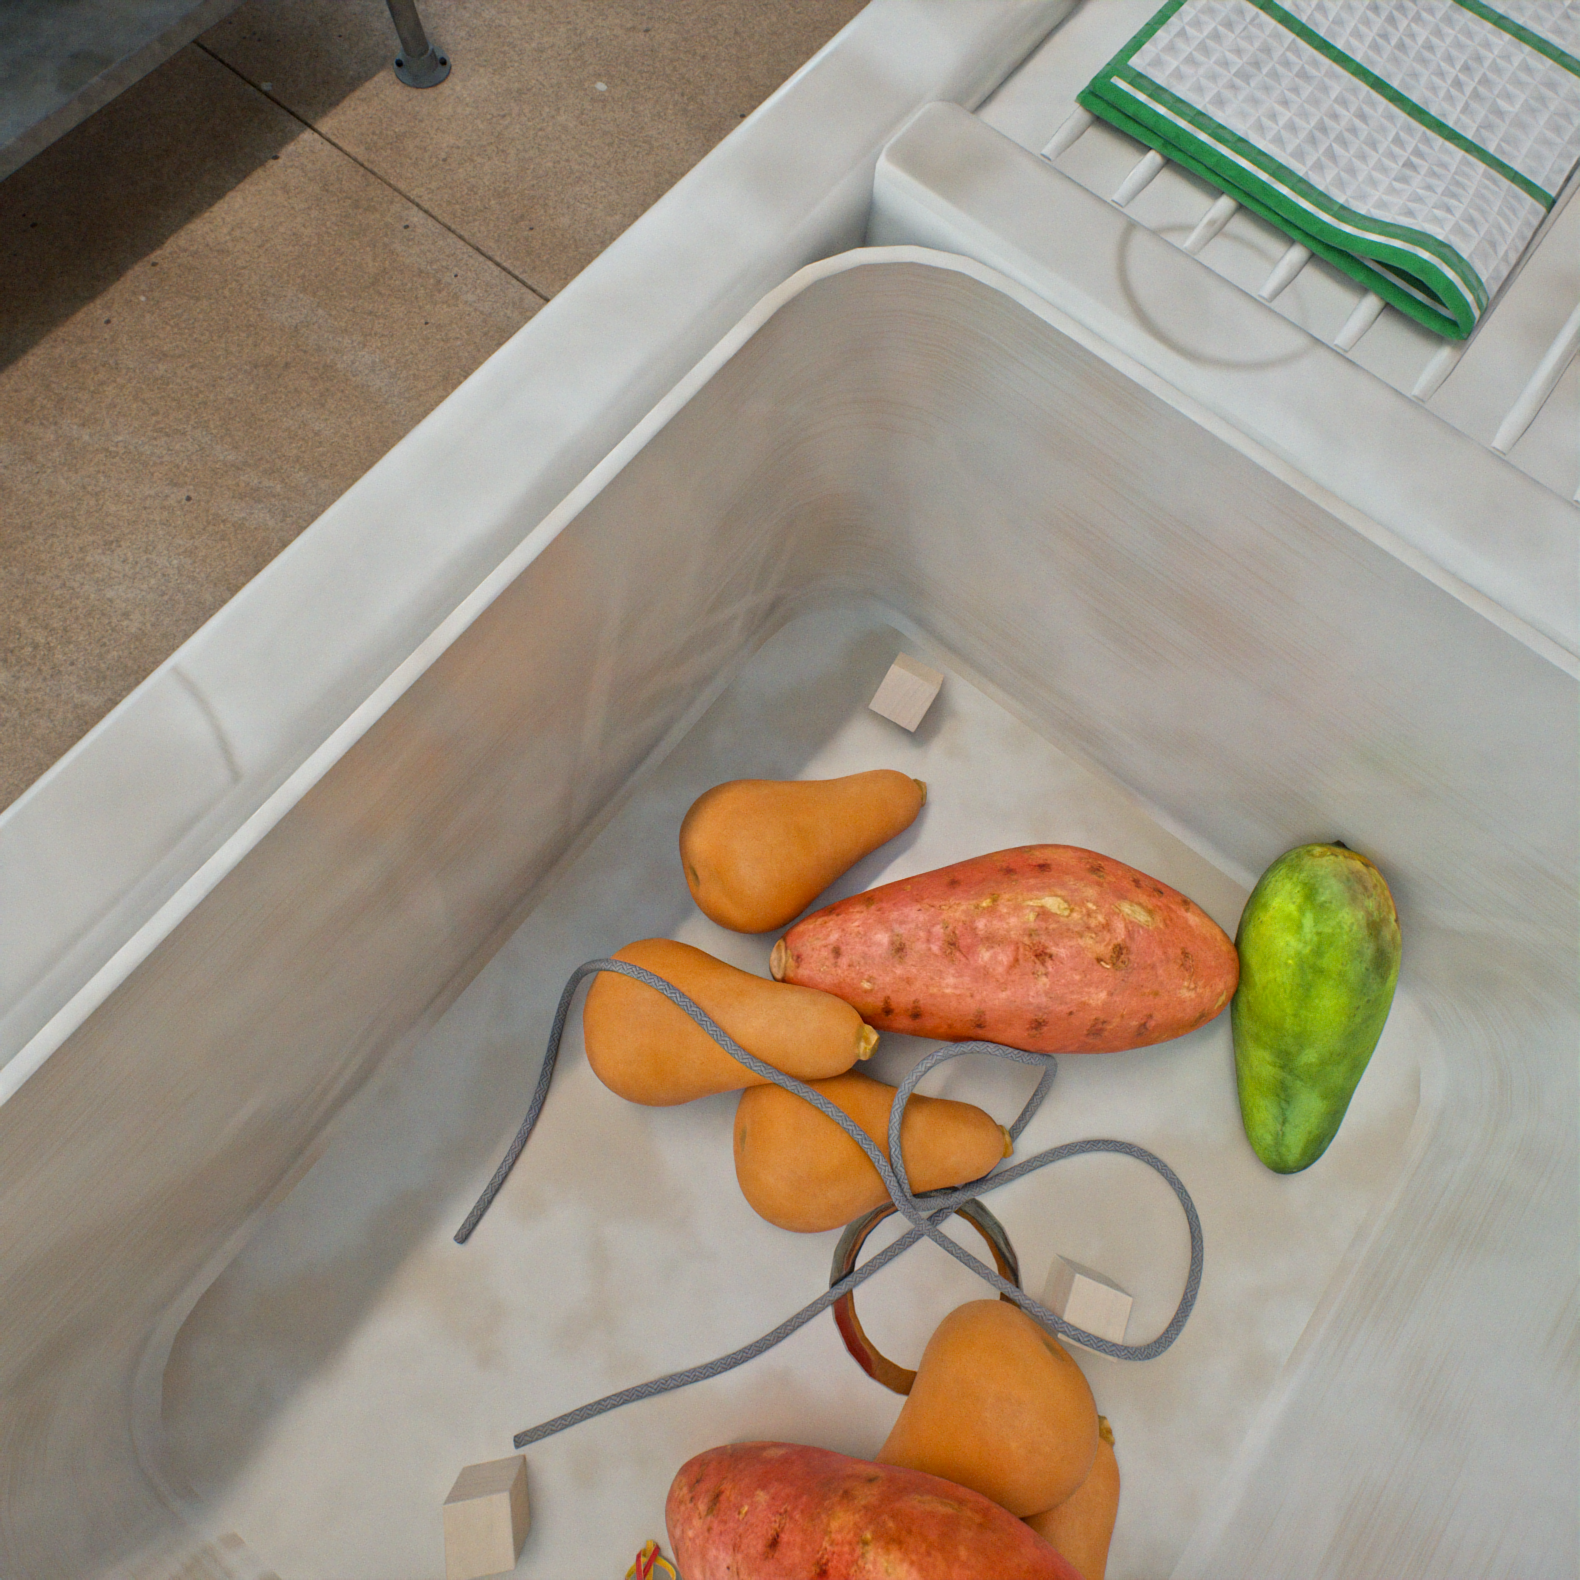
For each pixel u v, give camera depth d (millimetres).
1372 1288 365
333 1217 364
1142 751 396
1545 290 280
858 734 428
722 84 1435
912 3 276
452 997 387
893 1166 326
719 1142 378
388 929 297
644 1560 338
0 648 1139
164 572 1176
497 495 226
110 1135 234
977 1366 313
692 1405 353
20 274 1281
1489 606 237
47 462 1208
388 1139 372
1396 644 263
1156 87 281
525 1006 388
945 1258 371
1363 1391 339
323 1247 361
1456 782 289
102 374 1246
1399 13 296
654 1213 370
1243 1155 388
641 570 285
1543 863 292
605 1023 330
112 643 1148
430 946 339
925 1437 317
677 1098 336
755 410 280
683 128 1408
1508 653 241
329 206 1337
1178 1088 393
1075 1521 320
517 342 240
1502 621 236
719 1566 289
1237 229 280
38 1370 288
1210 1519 351
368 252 1320
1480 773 280
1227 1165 386
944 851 415
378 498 225
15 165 1054
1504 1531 273
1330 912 326
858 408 315
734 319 249
